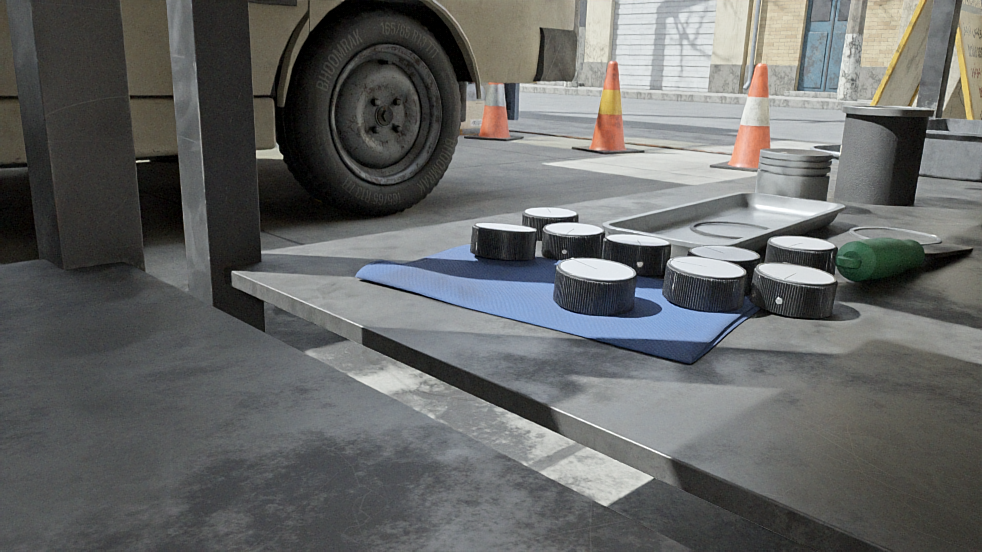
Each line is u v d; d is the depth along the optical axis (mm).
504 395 361
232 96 531
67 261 386
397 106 2090
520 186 2746
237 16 522
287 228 1944
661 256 556
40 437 216
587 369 384
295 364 273
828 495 275
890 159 891
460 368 382
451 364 387
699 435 317
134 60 1566
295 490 193
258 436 220
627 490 774
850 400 356
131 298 343
